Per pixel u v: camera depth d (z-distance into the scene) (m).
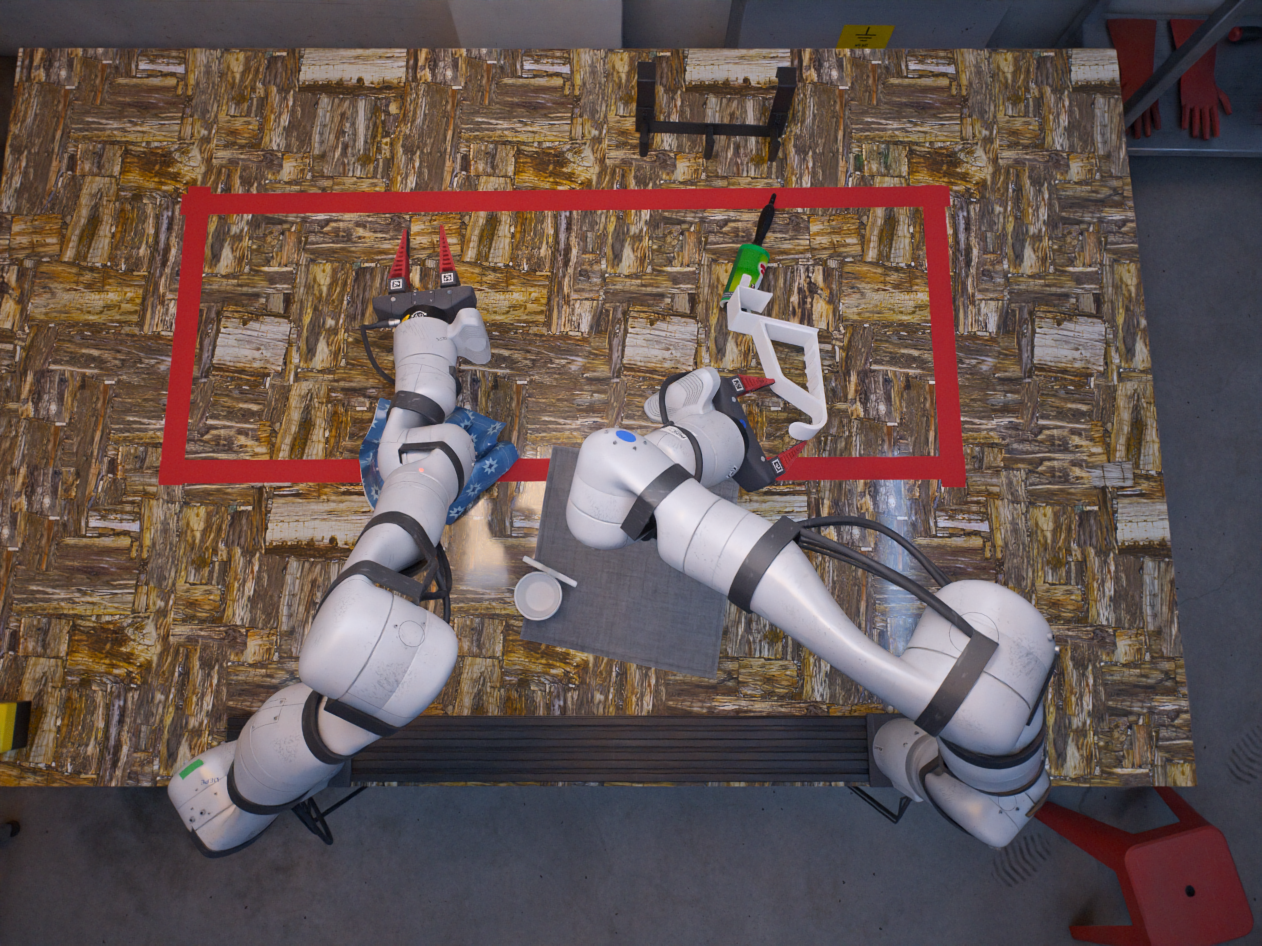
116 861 2.055
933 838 2.065
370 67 1.438
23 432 1.329
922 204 1.395
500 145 1.413
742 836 2.065
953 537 1.301
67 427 1.330
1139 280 1.373
